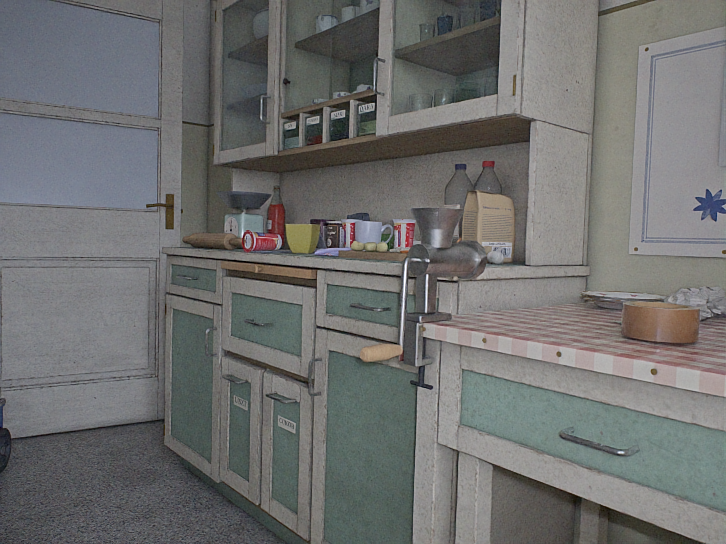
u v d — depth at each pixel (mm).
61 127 2581
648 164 1386
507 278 1266
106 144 2678
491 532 1296
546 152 1354
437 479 1014
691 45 1312
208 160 3156
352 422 1422
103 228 2675
